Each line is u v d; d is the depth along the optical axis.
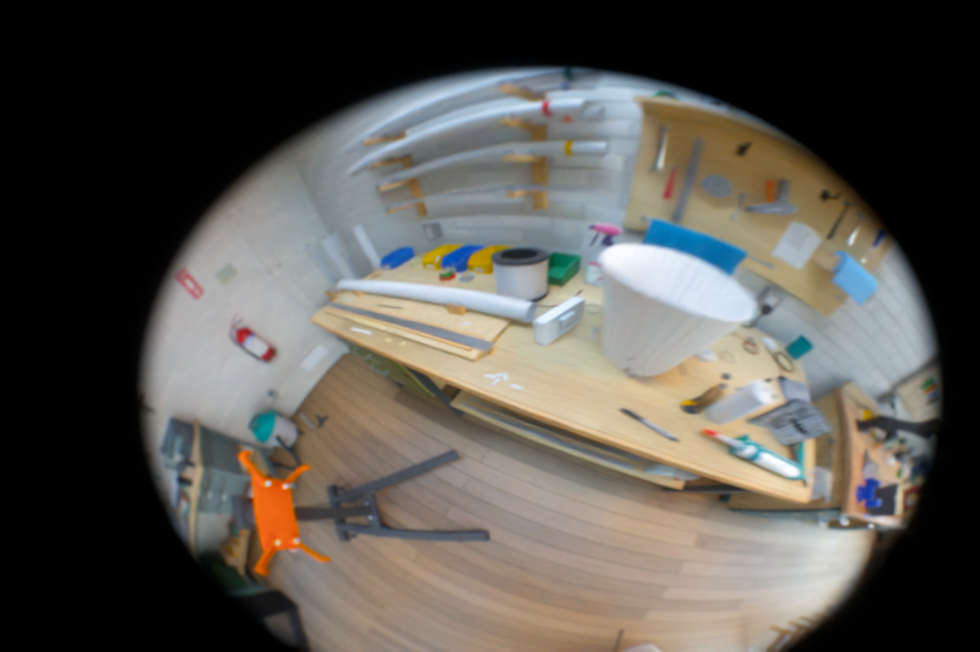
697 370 0.488
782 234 0.250
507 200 0.546
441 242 0.842
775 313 0.501
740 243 0.366
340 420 1.352
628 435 0.409
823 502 0.341
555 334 0.521
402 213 0.677
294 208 0.458
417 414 1.386
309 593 0.491
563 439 1.083
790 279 0.352
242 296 0.555
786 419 0.337
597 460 1.024
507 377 0.480
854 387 0.390
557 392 0.460
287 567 0.579
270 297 0.783
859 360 0.328
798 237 0.220
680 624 0.534
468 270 0.746
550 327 0.481
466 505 1.092
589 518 1.051
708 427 0.410
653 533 0.973
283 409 1.253
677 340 0.307
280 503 0.366
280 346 1.059
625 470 0.992
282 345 1.074
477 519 1.050
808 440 0.364
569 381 0.473
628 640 0.515
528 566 0.900
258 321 0.779
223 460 0.498
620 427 0.418
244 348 0.708
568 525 1.034
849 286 0.168
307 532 0.841
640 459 1.017
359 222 0.756
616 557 0.911
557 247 0.708
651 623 0.588
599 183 0.393
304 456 1.174
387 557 0.862
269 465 0.928
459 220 0.686
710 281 0.338
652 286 0.433
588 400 0.449
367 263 1.166
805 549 0.614
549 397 0.454
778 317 0.505
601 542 0.969
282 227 0.502
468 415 1.383
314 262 0.956
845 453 0.338
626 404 0.443
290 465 1.116
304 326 1.202
